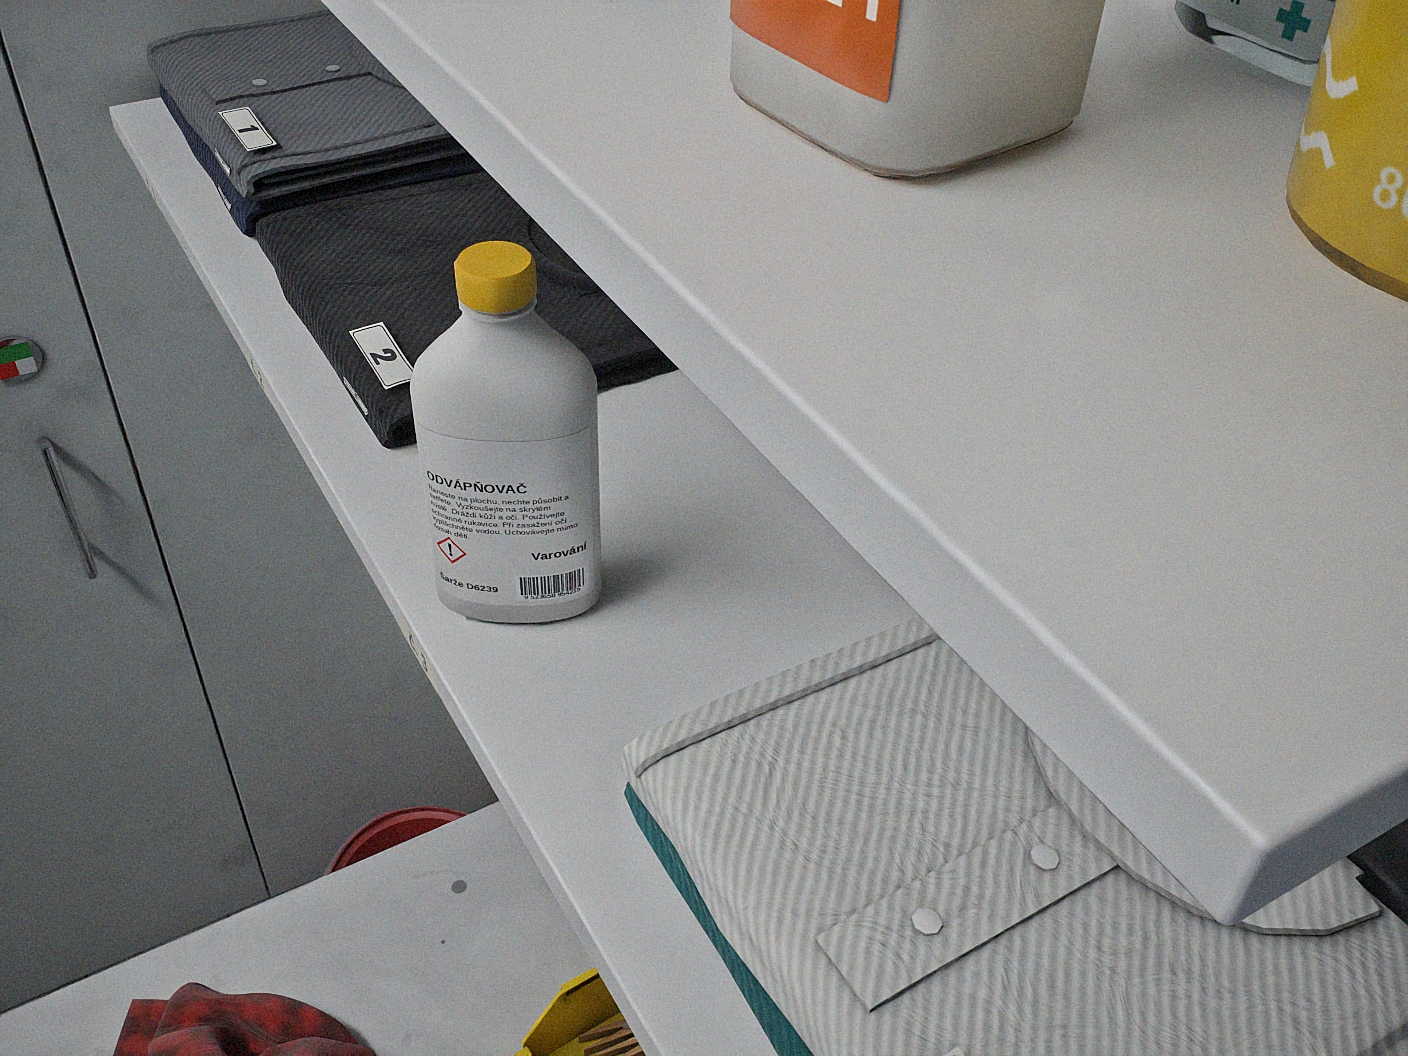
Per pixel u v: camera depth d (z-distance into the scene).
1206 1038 0.472
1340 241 0.305
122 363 1.299
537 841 0.589
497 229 0.945
